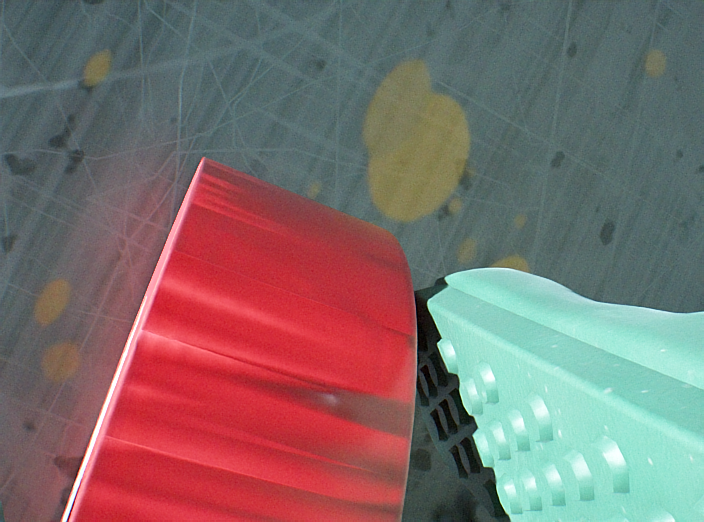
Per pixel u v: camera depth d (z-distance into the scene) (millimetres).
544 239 131
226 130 108
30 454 97
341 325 55
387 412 52
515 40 128
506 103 127
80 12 99
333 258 61
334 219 69
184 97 106
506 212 128
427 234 122
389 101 119
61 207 99
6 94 95
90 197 101
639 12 138
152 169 104
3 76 95
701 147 145
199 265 51
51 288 99
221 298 50
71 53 99
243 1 109
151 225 104
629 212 138
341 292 58
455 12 123
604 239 136
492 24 126
